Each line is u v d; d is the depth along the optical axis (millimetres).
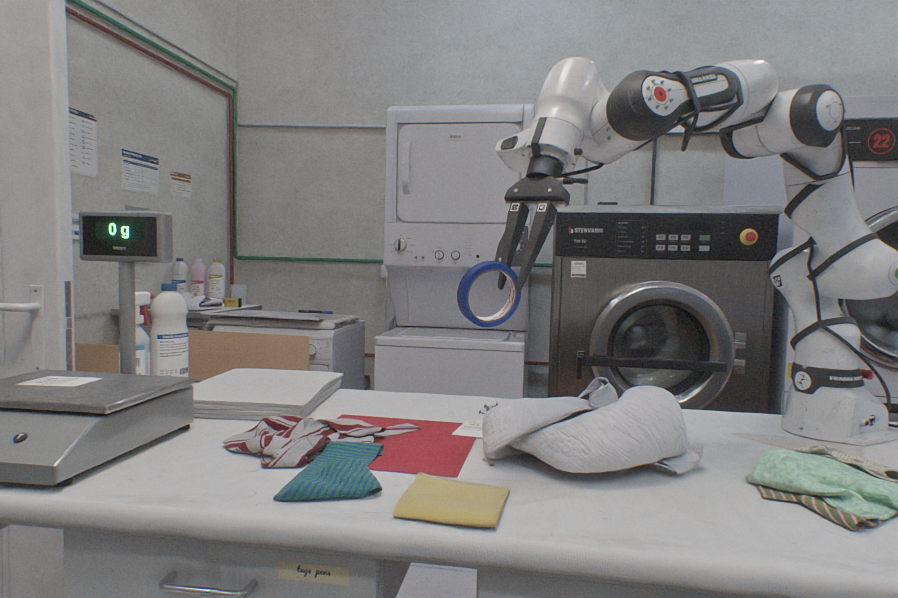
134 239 1152
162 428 1067
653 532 765
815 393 1204
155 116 3380
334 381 1498
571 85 927
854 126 2486
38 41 1499
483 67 3962
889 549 739
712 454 1085
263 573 822
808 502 847
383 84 4073
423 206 2819
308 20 4123
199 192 3822
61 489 861
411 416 1295
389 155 2830
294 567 813
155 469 946
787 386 2600
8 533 1598
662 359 2466
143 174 3289
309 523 768
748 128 1133
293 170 4212
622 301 2487
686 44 3761
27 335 1553
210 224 3957
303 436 1046
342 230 4186
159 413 1057
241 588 828
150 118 3339
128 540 850
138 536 848
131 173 3195
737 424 1297
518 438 983
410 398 1458
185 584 841
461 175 2782
